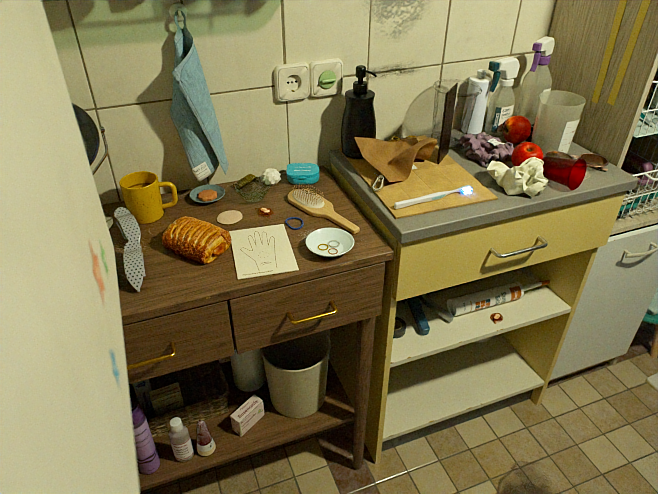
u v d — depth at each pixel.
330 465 1.550
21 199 0.246
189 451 1.307
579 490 1.488
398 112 1.349
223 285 0.967
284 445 1.603
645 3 1.111
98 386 0.336
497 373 1.678
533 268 1.585
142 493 1.483
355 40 1.201
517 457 1.570
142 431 1.206
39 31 0.436
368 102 1.199
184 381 1.504
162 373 1.011
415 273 1.128
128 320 0.912
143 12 1.017
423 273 1.137
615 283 1.524
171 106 1.111
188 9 1.043
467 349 1.760
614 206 1.249
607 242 1.396
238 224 1.128
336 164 1.293
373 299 1.111
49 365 0.229
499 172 1.195
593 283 1.482
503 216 1.110
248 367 1.436
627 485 1.500
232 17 1.080
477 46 1.325
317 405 1.427
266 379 1.532
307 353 1.493
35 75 0.365
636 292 1.596
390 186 1.169
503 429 1.647
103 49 1.028
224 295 0.958
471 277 1.203
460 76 1.356
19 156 0.262
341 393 1.492
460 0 1.240
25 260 0.229
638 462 1.557
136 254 0.970
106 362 0.391
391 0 1.179
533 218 1.167
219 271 1.000
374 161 1.188
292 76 1.192
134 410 1.169
